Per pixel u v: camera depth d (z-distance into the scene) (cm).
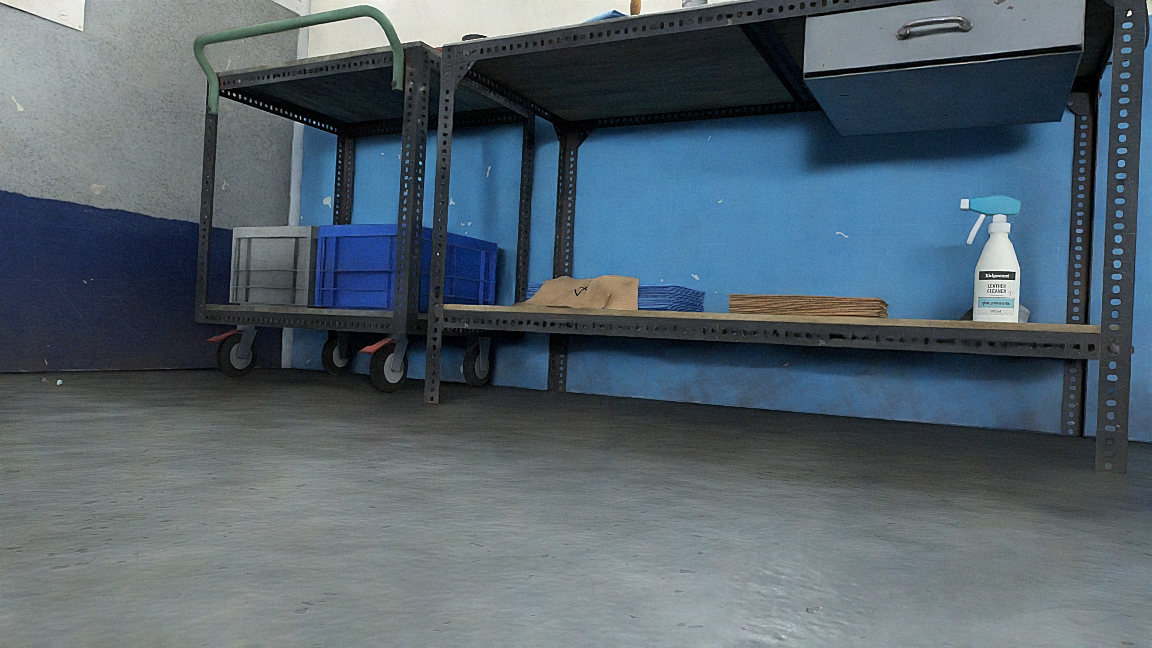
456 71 176.3
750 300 164.6
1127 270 118.7
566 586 52.9
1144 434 166.8
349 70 197.1
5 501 68.4
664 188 217.4
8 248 197.3
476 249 222.5
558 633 44.5
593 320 158.9
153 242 231.4
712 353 209.8
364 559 56.7
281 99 238.7
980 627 48.9
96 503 69.3
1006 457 130.9
